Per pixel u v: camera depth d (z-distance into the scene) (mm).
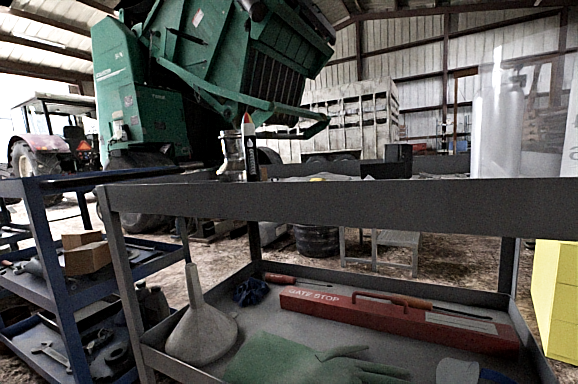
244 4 2632
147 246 1236
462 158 587
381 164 464
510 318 583
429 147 11440
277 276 824
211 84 3082
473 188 210
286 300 680
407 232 1869
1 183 715
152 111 2912
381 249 2221
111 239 487
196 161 4993
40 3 7199
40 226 666
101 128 3943
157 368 514
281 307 693
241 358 508
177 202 381
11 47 8502
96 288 787
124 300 513
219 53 3175
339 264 1996
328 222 276
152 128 2917
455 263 1853
